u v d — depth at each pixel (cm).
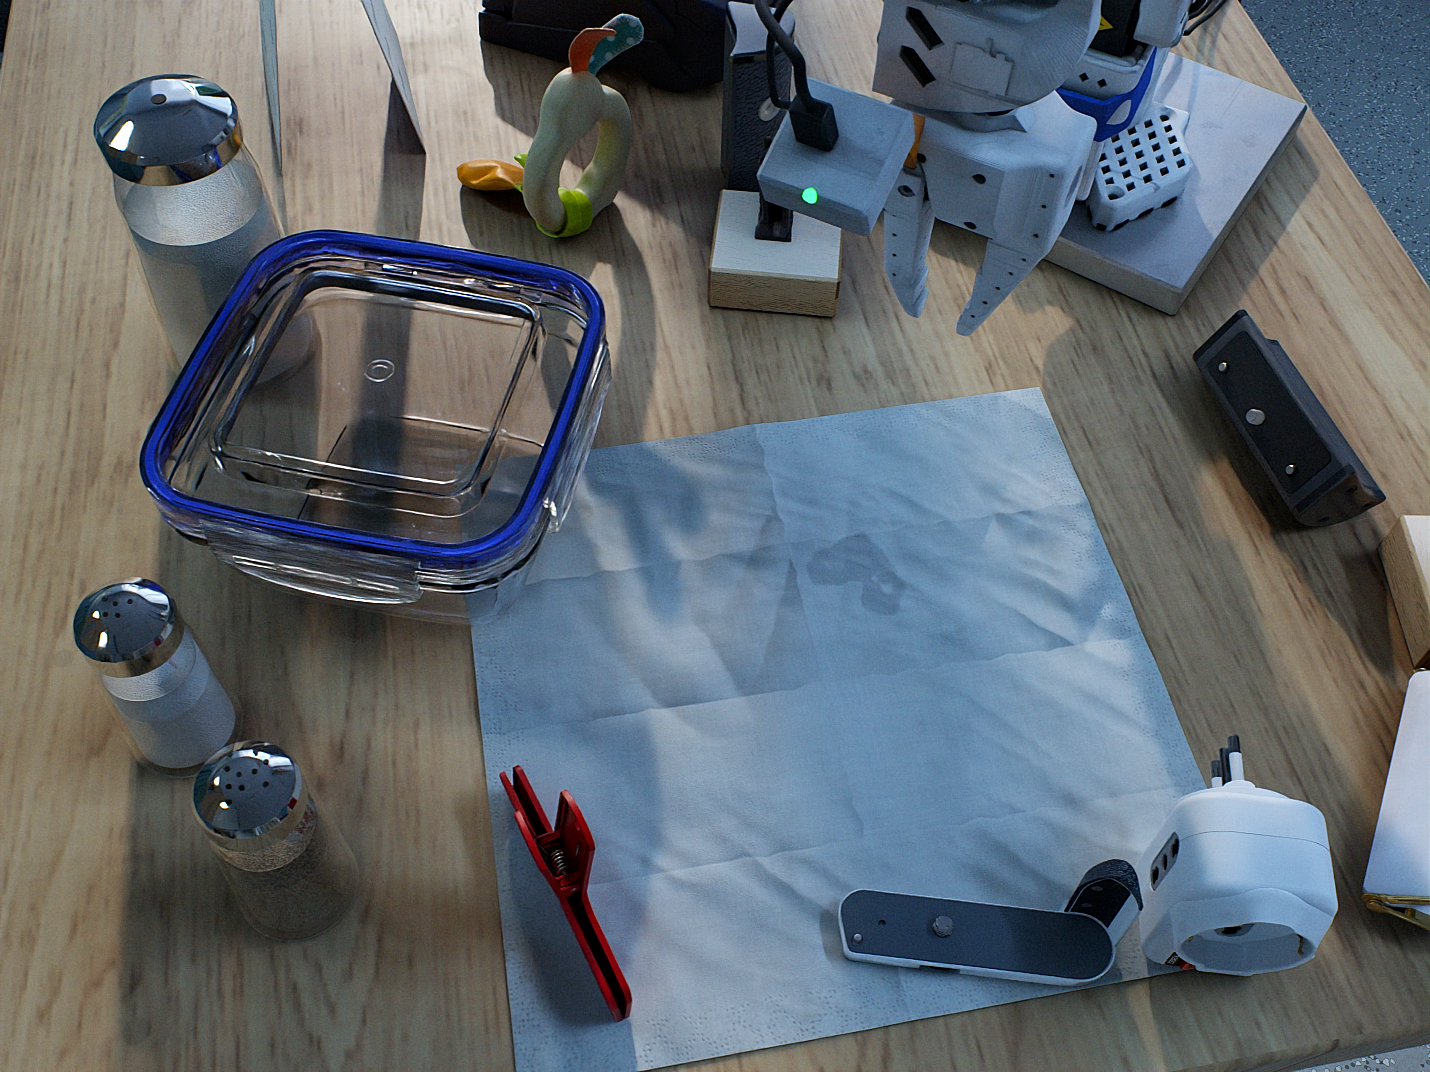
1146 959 49.9
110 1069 46.8
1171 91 75.6
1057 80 43.7
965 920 49.7
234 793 43.1
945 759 54.1
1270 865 44.5
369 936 49.6
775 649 56.6
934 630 57.4
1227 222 69.8
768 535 59.7
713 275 66.0
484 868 51.2
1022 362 66.3
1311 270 70.5
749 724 54.7
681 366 65.6
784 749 54.1
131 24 79.2
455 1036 47.7
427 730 54.3
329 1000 48.3
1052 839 52.4
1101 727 55.1
